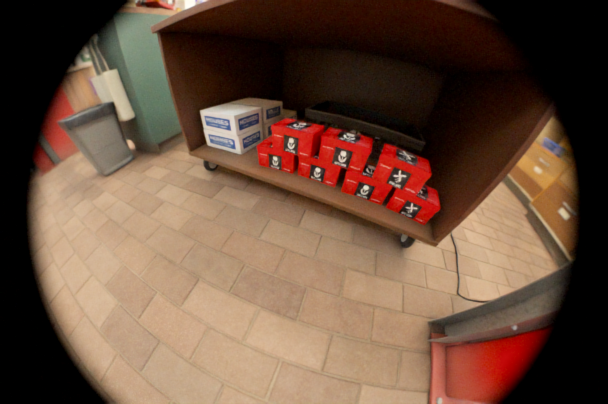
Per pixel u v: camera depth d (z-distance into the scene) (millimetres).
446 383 262
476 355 233
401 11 196
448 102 590
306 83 1032
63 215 494
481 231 699
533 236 719
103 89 557
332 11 270
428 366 310
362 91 926
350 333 382
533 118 165
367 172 514
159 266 445
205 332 348
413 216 496
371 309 431
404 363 323
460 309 419
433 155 654
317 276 494
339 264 529
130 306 341
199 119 664
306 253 547
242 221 616
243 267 492
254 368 306
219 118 603
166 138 920
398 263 543
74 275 341
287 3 244
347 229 636
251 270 487
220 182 769
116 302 336
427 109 818
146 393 211
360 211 510
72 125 446
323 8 259
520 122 198
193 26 351
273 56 869
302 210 684
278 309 415
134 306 344
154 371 251
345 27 379
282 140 530
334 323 400
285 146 541
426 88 744
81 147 565
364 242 599
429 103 790
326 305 434
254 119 669
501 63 212
